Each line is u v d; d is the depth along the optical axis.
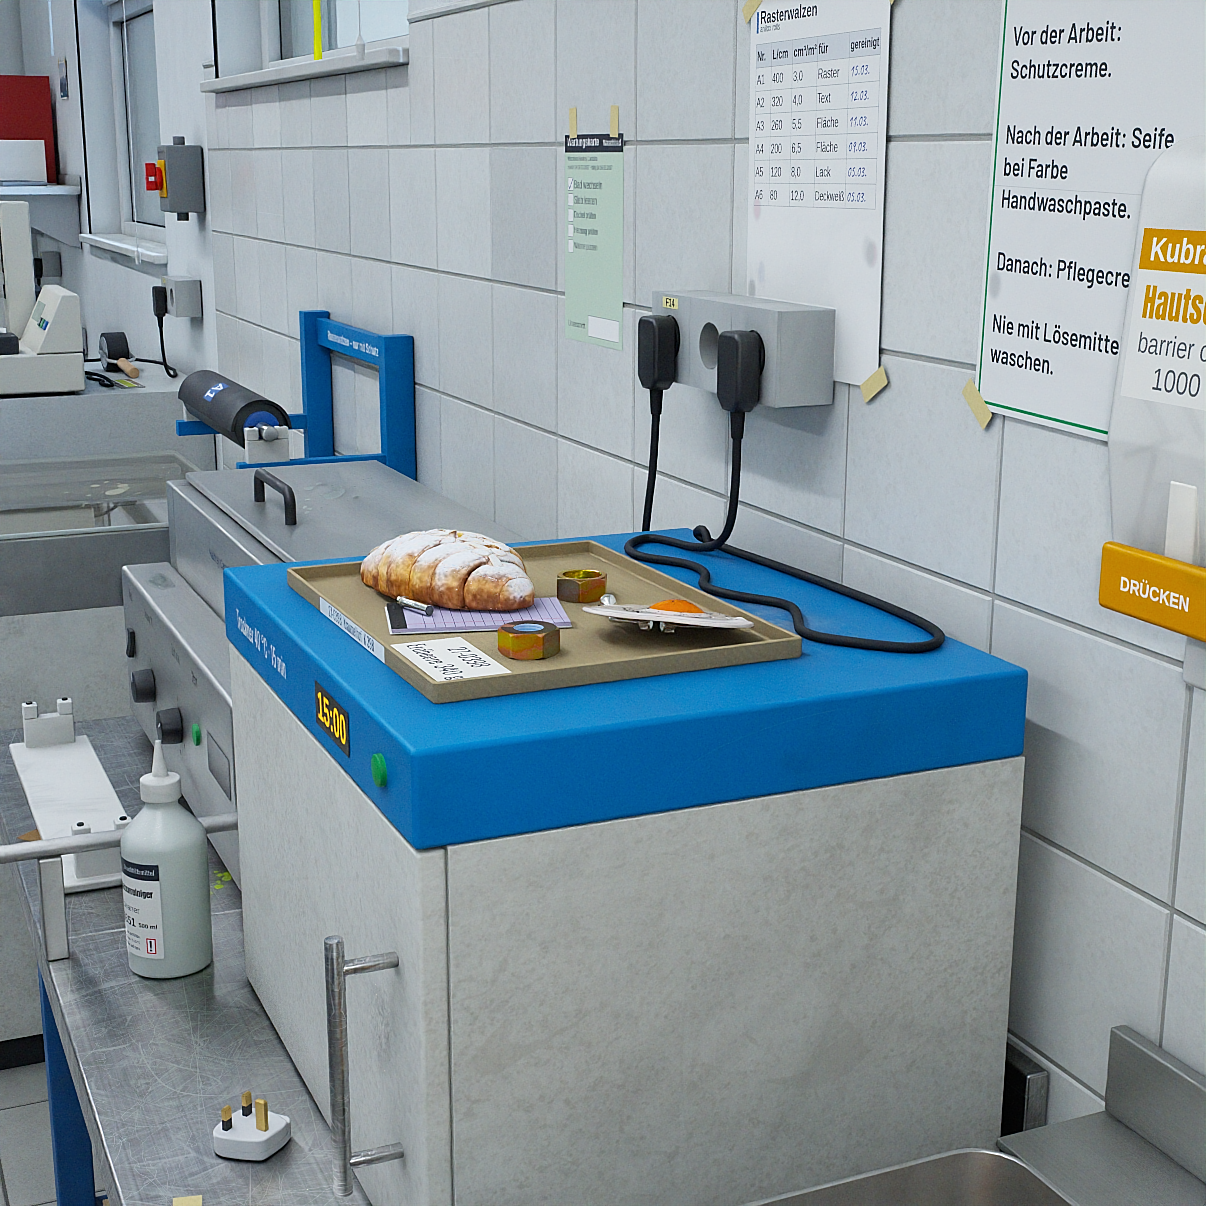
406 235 2.364
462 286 2.180
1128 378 0.910
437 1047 1.036
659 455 1.709
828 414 1.414
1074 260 1.116
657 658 1.127
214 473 2.130
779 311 1.363
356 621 1.206
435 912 1.016
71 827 1.692
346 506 1.931
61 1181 2.260
